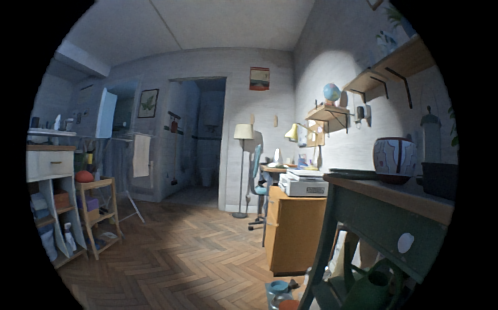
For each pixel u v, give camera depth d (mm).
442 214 81
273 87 2701
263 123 2722
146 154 1665
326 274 951
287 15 1689
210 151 5251
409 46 240
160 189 2872
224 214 2599
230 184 2759
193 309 711
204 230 1951
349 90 889
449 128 215
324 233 506
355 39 806
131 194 2792
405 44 255
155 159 2760
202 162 5266
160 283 890
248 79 2706
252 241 1756
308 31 1733
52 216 522
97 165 1417
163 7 1423
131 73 2744
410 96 449
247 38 2400
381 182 314
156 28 1889
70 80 2494
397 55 336
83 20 810
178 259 1260
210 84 4621
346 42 941
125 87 4224
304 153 2190
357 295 285
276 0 1408
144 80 2743
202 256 1374
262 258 1410
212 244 1627
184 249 1449
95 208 995
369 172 366
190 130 4207
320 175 1103
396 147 243
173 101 3254
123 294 632
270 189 1499
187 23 1915
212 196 3667
